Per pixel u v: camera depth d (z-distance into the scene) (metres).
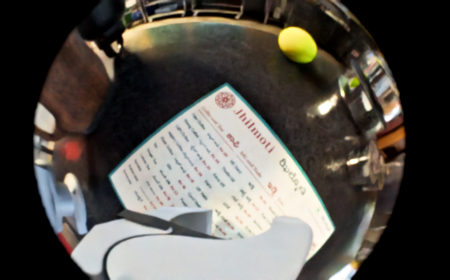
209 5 1.371
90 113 0.119
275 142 0.157
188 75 0.179
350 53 0.989
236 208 0.138
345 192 0.141
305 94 0.180
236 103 0.168
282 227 0.053
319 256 0.112
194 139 0.155
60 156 0.135
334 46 1.128
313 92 0.183
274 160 0.152
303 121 0.167
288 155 0.154
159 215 0.061
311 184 0.145
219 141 0.155
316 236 0.124
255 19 1.464
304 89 0.183
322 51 1.391
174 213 0.069
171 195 0.139
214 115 0.163
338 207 0.135
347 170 0.146
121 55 0.201
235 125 0.160
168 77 0.178
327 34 1.000
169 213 0.067
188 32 0.214
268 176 0.147
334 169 0.151
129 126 0.158
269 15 1.287
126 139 0.153
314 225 0.130
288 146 0.157
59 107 0.058
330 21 0.685
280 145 0.156
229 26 0.224
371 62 0.057
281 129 0.163
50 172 0.053
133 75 0.181
